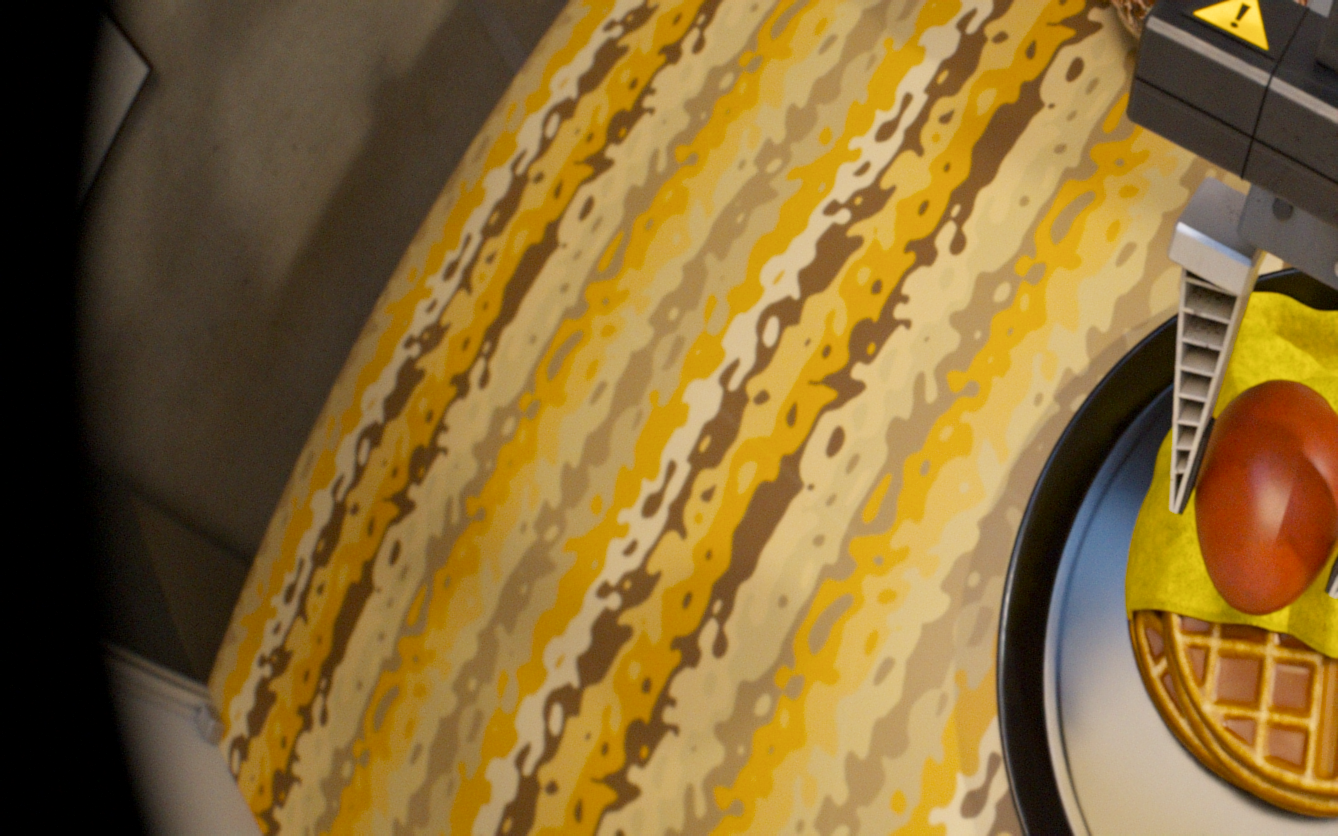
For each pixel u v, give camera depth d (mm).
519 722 541
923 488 623
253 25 809
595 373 620
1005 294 667
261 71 846
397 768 513
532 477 592
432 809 510
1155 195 699
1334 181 253
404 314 613
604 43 699
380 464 576
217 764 462
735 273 653
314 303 1059
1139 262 683
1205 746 546
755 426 623
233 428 950
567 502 591
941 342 653
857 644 589
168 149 725
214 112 787
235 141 836
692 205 665
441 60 1158
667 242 655
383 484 572
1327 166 252
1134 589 561
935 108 705
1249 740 524
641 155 673
